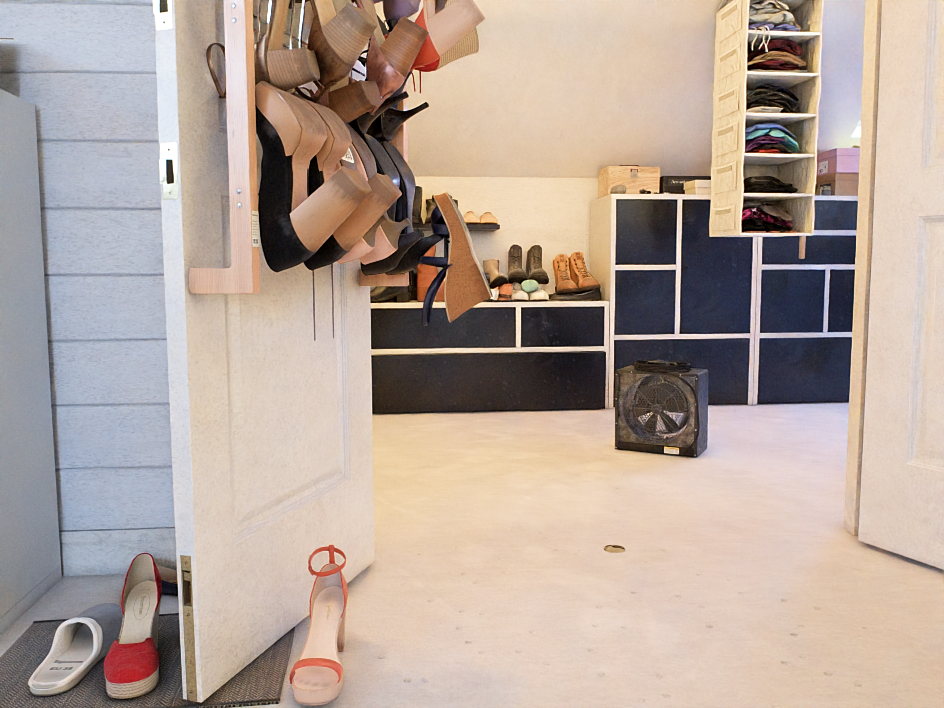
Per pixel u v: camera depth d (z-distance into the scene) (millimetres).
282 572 1377
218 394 1190
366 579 1671
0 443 1423
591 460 2714
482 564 1754
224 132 1188
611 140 3825
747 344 3772
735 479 2457
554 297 3746
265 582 1326
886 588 1607
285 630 1392
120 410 1684
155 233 1656
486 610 1516
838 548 1842
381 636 1409
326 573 1290
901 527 1757
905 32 1693
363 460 1676
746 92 3318
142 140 1637
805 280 3770
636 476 2500
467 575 1691
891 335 1759
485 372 3617
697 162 3983
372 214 1177
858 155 3750
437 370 3594
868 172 1847
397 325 3596
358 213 1175
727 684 1238
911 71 1685
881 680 1245
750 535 1937
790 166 3265
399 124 1508
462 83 3493
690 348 3746
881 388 1787
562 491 2334
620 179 3802
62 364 1663
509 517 2089
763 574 1687
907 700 1186
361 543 1678
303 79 1123
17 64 1596
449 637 1404
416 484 2417
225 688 1221
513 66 3437
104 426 1684
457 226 1476
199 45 1123
